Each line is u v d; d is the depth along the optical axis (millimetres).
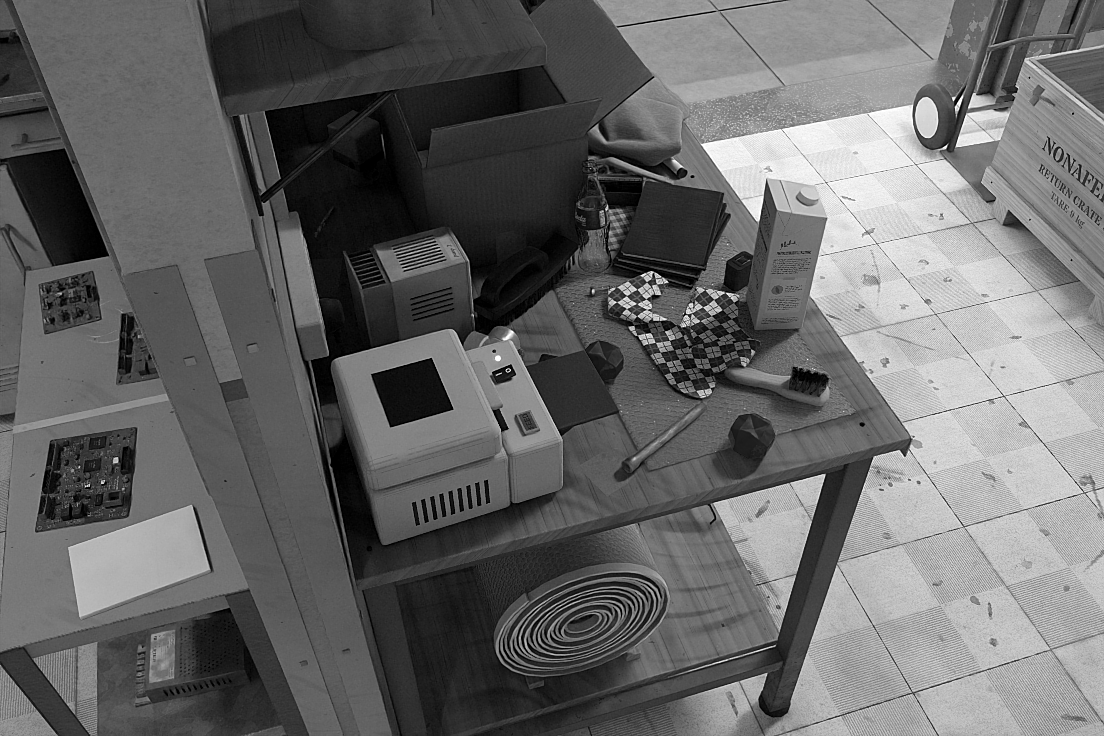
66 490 1294
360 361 1236
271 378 906
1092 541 2184
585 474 1308
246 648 1494
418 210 1551
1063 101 2579
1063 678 1968
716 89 3458
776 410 1382
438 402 1188
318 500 1040
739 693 1952
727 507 2255
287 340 1006
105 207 746
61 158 2475
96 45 665
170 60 686
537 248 1602
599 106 1490
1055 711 1922
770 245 1372
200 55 689
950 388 2496
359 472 1251
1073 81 2772
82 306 1536
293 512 1041
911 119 3320
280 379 910
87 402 1403
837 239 2897
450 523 1242
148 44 674
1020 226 2931
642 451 1313
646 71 1468
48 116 1942
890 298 2724
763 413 1378
